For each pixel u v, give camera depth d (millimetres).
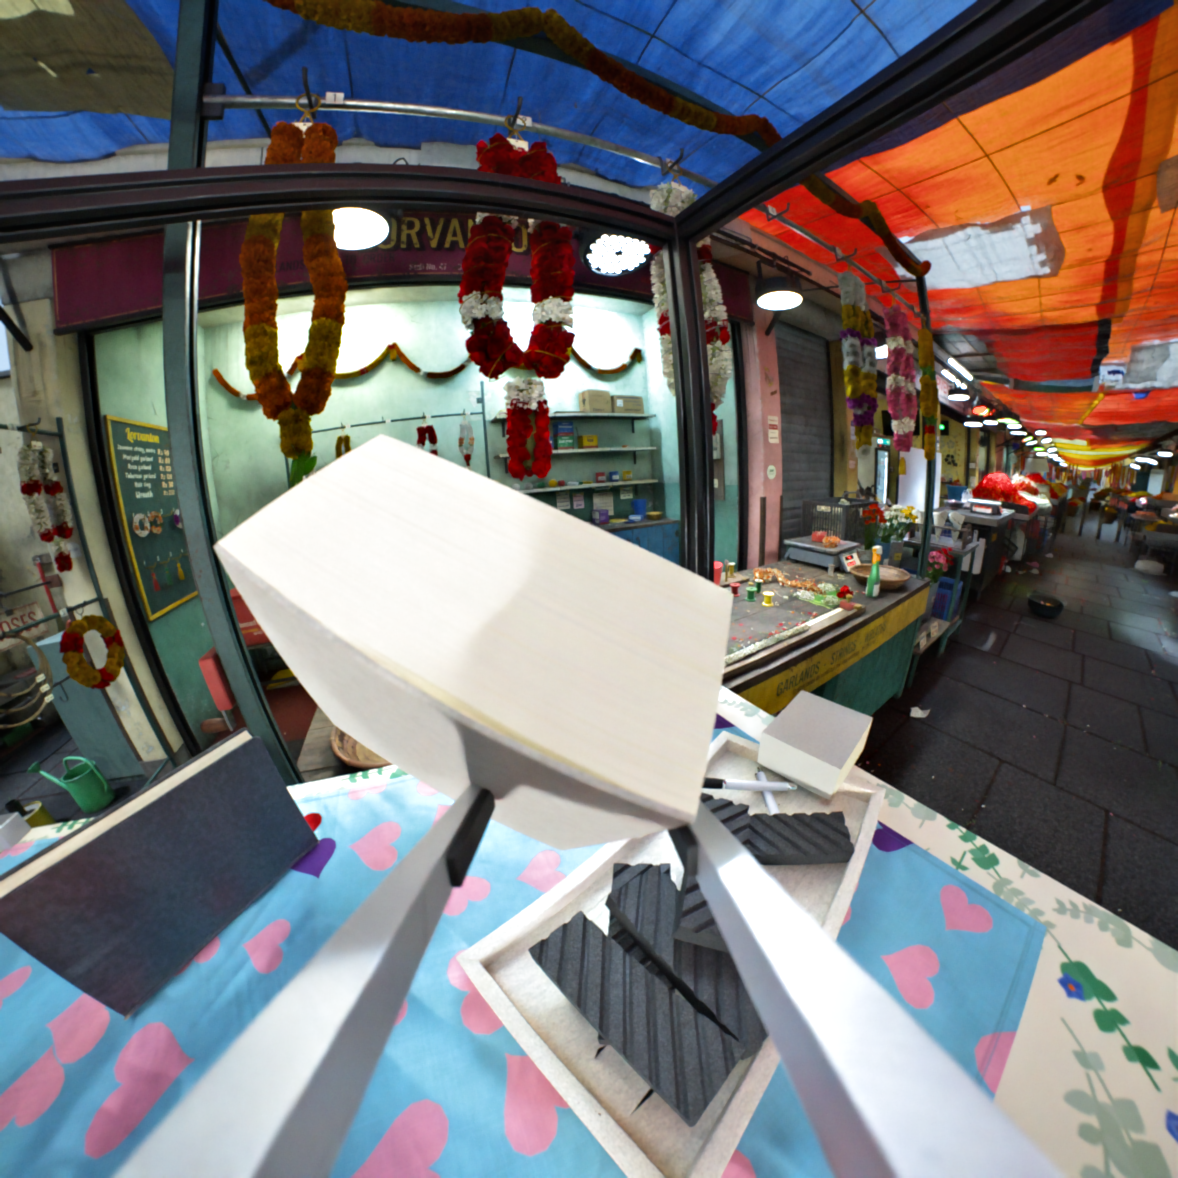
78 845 118
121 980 105
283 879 261
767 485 2477
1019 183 716
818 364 2742
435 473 85
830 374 2801
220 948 174
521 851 341
